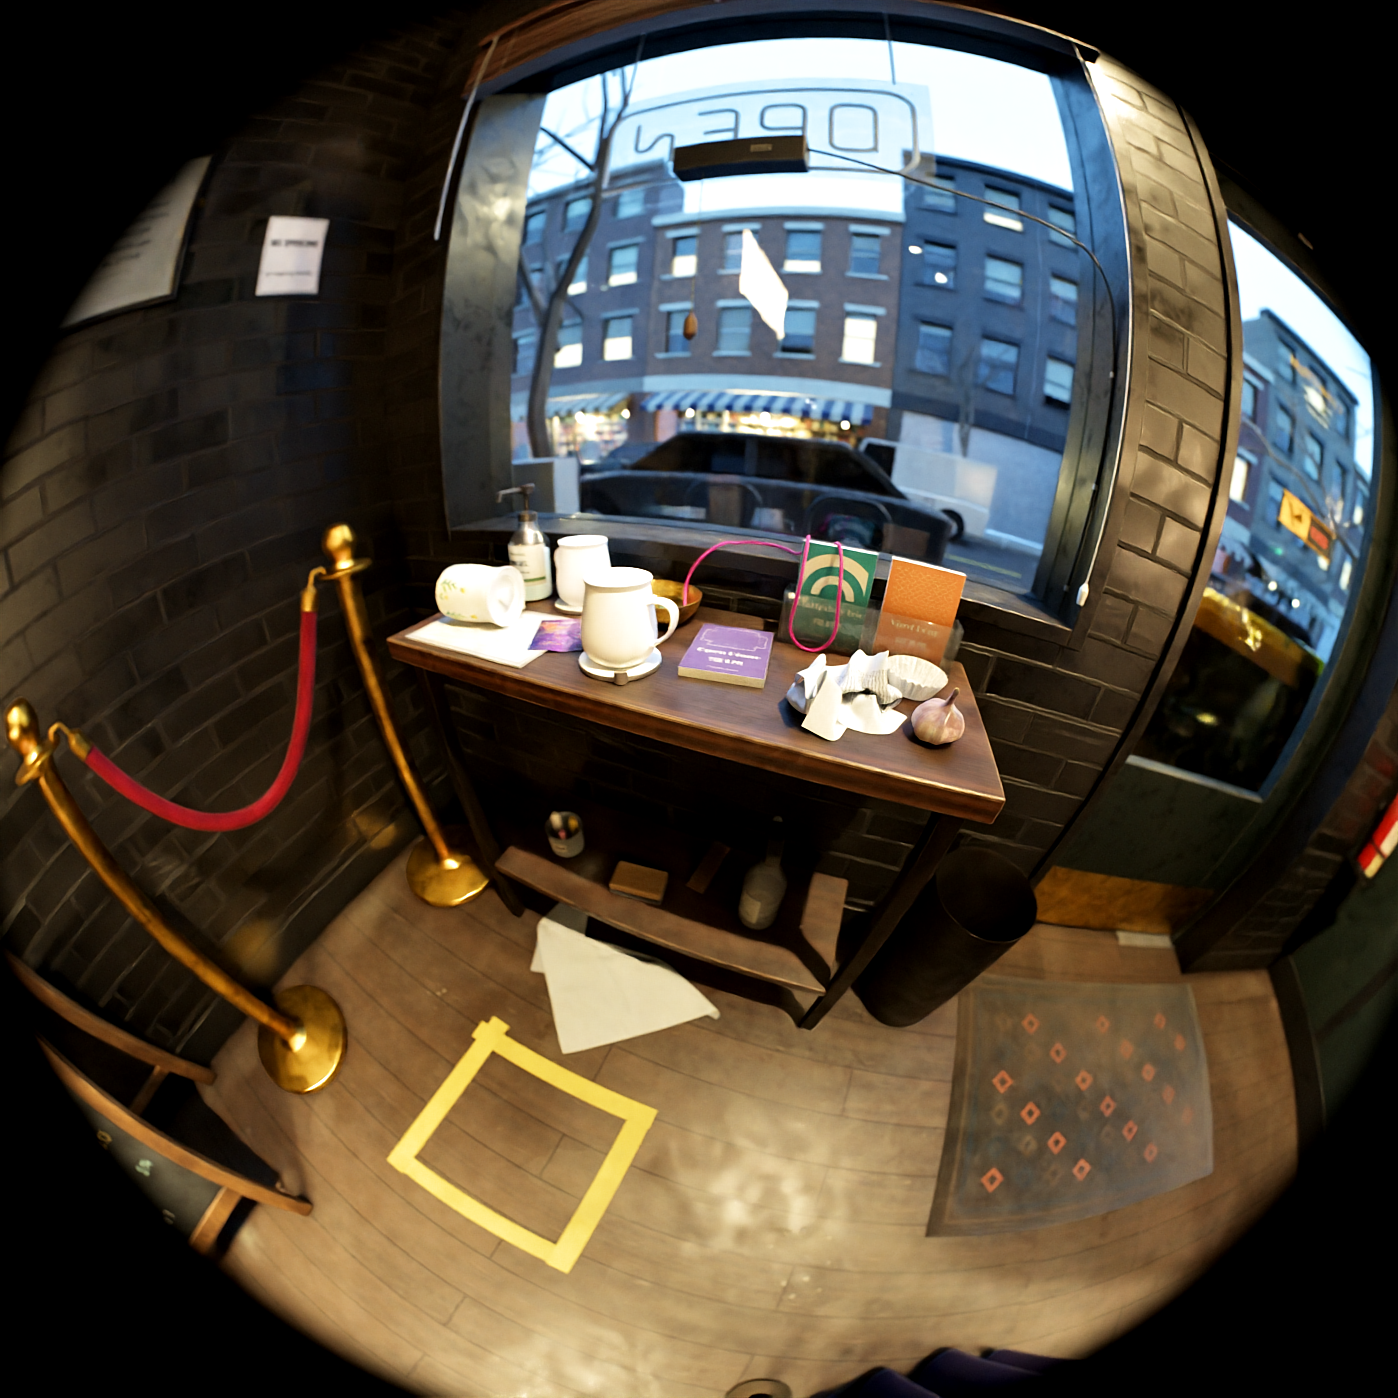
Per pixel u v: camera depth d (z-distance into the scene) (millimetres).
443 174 356
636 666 503
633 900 835
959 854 725
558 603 672
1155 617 451
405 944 854
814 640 609
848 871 920
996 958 585
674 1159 544
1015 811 702
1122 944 873
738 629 607
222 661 519
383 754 1007
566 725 990
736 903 847
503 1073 648
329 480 658
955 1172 462
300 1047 494
